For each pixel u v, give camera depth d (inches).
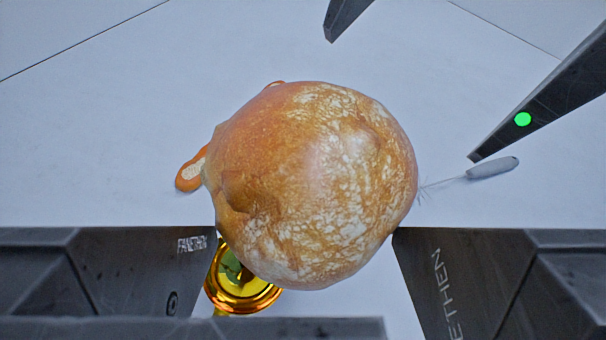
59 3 18.71
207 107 19.70
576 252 2.24
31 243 2.15
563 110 4.22
